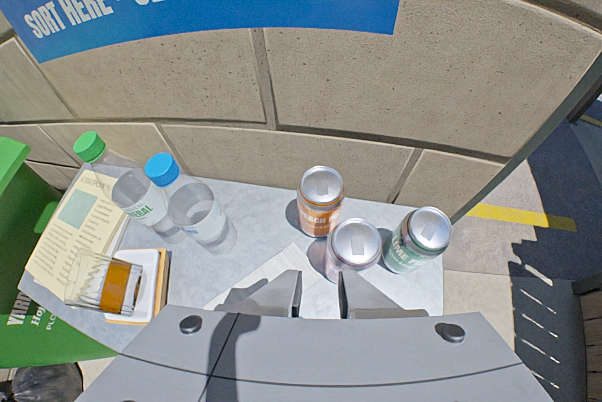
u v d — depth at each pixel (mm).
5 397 529
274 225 415
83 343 654
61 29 215
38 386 676
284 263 372
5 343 377
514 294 1002
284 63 237
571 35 121
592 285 803
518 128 222
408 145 300
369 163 348
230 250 398
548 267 1035
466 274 1099
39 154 584
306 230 379
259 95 282
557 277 995
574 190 1261
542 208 1227
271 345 53
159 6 192
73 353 605
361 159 344
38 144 524
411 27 175
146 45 238
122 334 330
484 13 142
